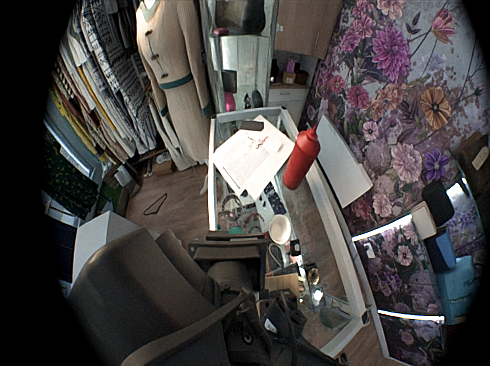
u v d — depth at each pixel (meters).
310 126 1.584
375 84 0.632
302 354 0.081
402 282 0.473
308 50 0.941
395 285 0.533
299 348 0.092
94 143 0.380
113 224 0.266
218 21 0.456
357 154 0.944
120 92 0.437
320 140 1.331
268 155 0.501
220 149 0.481
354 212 1.053
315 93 1.338
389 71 0.496
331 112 1.165
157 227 0.944
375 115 0.698
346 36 0.726
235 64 0.830
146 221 0.929
